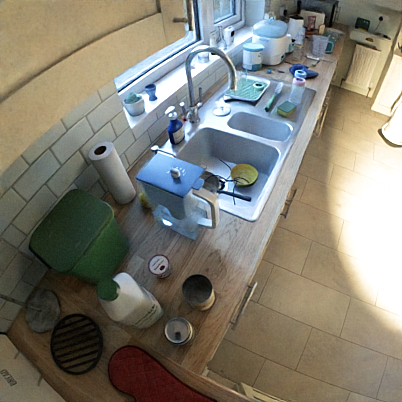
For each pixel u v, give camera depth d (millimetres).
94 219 553
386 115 2594
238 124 1154
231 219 772
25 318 587
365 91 2807
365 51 2315
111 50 294
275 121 1053
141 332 588
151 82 1022
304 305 1448
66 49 238
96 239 528
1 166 221
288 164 895
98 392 494
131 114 872
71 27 226
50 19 196
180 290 652
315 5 1910
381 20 1928
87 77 283
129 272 685
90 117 651
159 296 644
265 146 971
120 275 471
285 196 813
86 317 592
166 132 1032
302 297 1479
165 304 631
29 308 557
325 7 1878
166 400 470
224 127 1028
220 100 1168
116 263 681
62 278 675
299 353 1285
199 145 1087
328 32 1589
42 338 567
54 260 494
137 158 949
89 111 638
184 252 716
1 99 194
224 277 668
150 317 544
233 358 1296
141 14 310
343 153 2191
